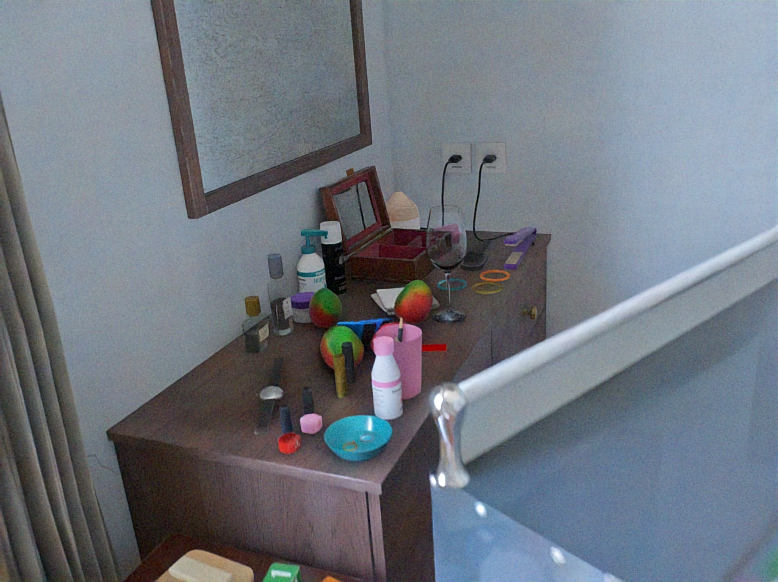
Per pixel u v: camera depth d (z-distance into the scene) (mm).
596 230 1979
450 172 2077
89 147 1070
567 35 1836
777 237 853
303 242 1682
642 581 438
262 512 1080
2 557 865
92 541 1035
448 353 1316
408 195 2162
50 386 925
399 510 1058
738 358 699
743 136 1760
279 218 1576
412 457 1094
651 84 1799
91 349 1103
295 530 1065
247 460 1039
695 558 453
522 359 585
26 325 897
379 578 1035
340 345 1231
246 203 1456
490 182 2049
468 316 1473
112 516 1171
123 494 1191
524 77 1913
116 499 1177
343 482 982
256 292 1514
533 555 493
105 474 1150
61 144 1022
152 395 1238
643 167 1875
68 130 1032
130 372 1185
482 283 1640
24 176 970
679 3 1715
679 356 712
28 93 966
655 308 711
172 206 1250
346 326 1268
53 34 996
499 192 2049
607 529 483
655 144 1844
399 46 2015
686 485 521
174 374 1288
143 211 1185
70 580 961
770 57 1681
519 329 1737
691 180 1841
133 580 1005
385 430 1056
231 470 1074
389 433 1039
